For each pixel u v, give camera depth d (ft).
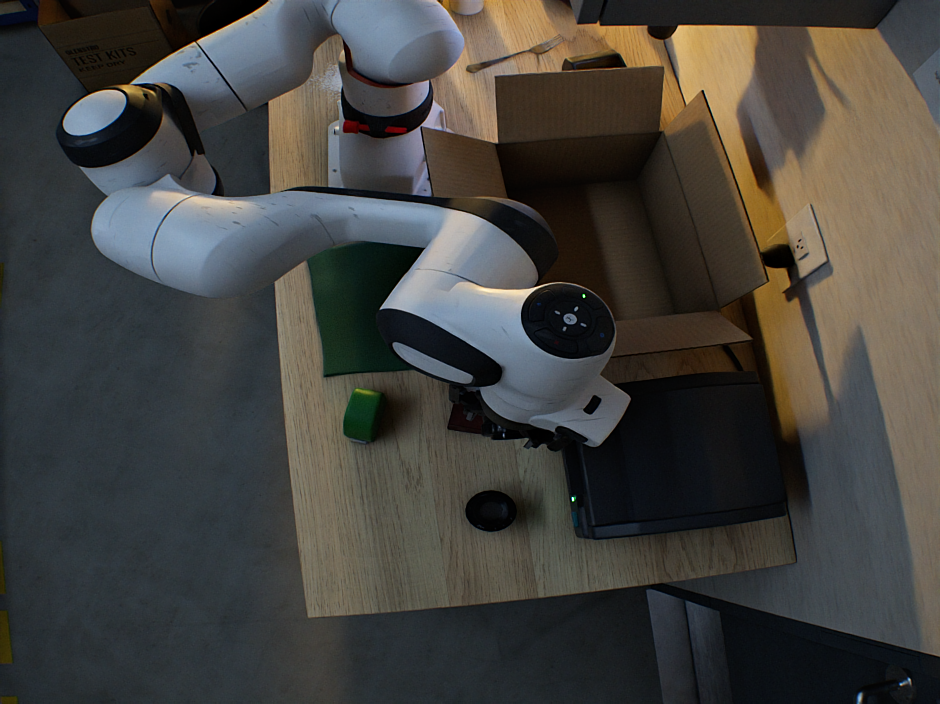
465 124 3.870
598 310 1.923
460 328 1.960
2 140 6.997
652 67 3.060
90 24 6.075
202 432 6.277
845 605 2.891
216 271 2.216
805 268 2.957
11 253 6.656
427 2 2.607
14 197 6.821
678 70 3.985
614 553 3.297
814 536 3.147
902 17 2.050
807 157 2.819
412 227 2.262
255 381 6.421
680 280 3.459
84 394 6.318
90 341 6.453
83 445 6.193
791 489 3.346
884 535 2.585
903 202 2.263
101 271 6.641
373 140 3.454
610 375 3.525
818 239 2.817
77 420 6.251
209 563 5.974
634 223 3.733
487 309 1.932
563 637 5.930
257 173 6.975
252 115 7.155
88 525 6.004
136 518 6.045
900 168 2.243
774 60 2.913
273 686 5.712
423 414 3.439
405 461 3.376
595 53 3.781
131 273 6.647
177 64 2.547
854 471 2.777
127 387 6.354
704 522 2.847
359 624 5.894
